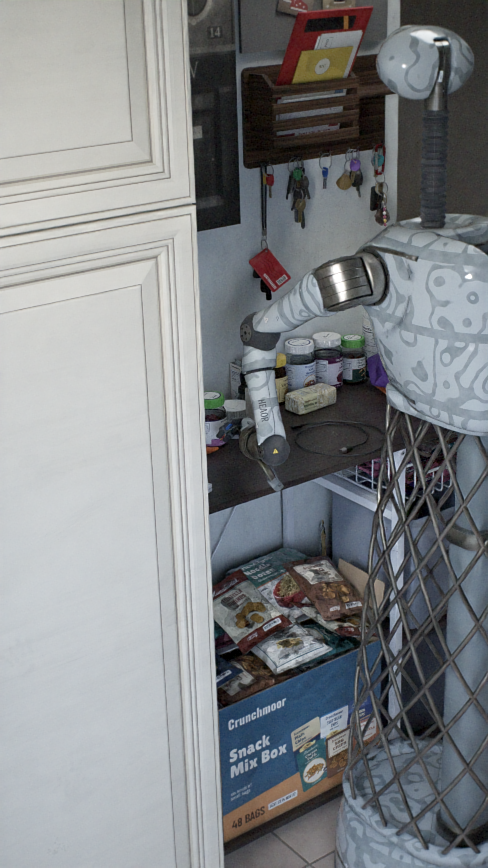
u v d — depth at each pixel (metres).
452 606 2.258
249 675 2.593
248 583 2.726
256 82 2.578
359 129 2.809
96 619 1.990
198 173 2.563
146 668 2.082
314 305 2.092
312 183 2.791
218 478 2.435
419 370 2.067
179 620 2.101
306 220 2.810
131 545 1.989
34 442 1.829
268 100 2.561
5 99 1.653
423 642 2.892
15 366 1.775
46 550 1.896
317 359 2.839
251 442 2.286
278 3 2.584
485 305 1.967
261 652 2.623
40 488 1.858
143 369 1.907
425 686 2.265
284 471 2.458
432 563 2.767
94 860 2.136
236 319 2.773
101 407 1.881
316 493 3.073
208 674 2.166
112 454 1.917
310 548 3.115
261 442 2.251
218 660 2.575
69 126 1.719
